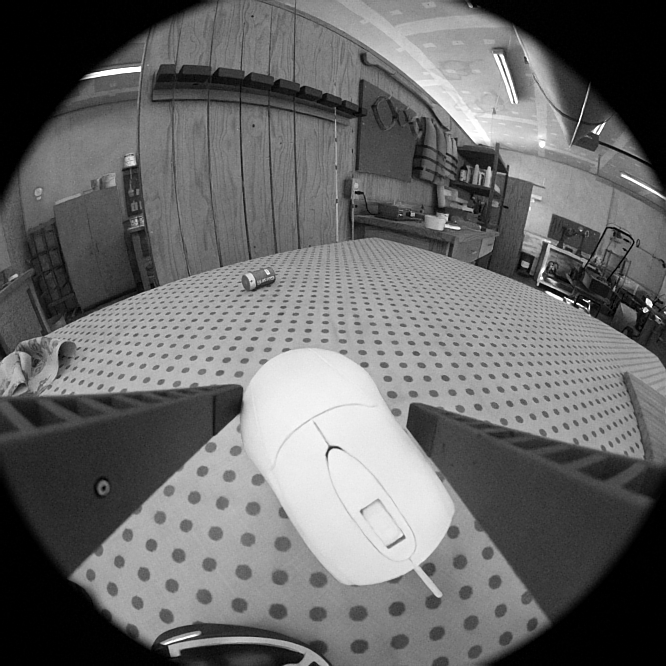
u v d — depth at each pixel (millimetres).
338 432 68
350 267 577
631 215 2031
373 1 593
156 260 671
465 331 346
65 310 2030
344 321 352
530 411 208
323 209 1114
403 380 252
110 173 1686
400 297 437
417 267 621
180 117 476
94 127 1309
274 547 114
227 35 356
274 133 740
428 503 66
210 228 770
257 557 107
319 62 639
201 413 60
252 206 850
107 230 1952
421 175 1443
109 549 79
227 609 74
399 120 1055
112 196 1808
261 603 81
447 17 609
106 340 282
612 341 355
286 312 369
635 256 2276
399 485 65
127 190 2154
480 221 2163
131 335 298
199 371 247
